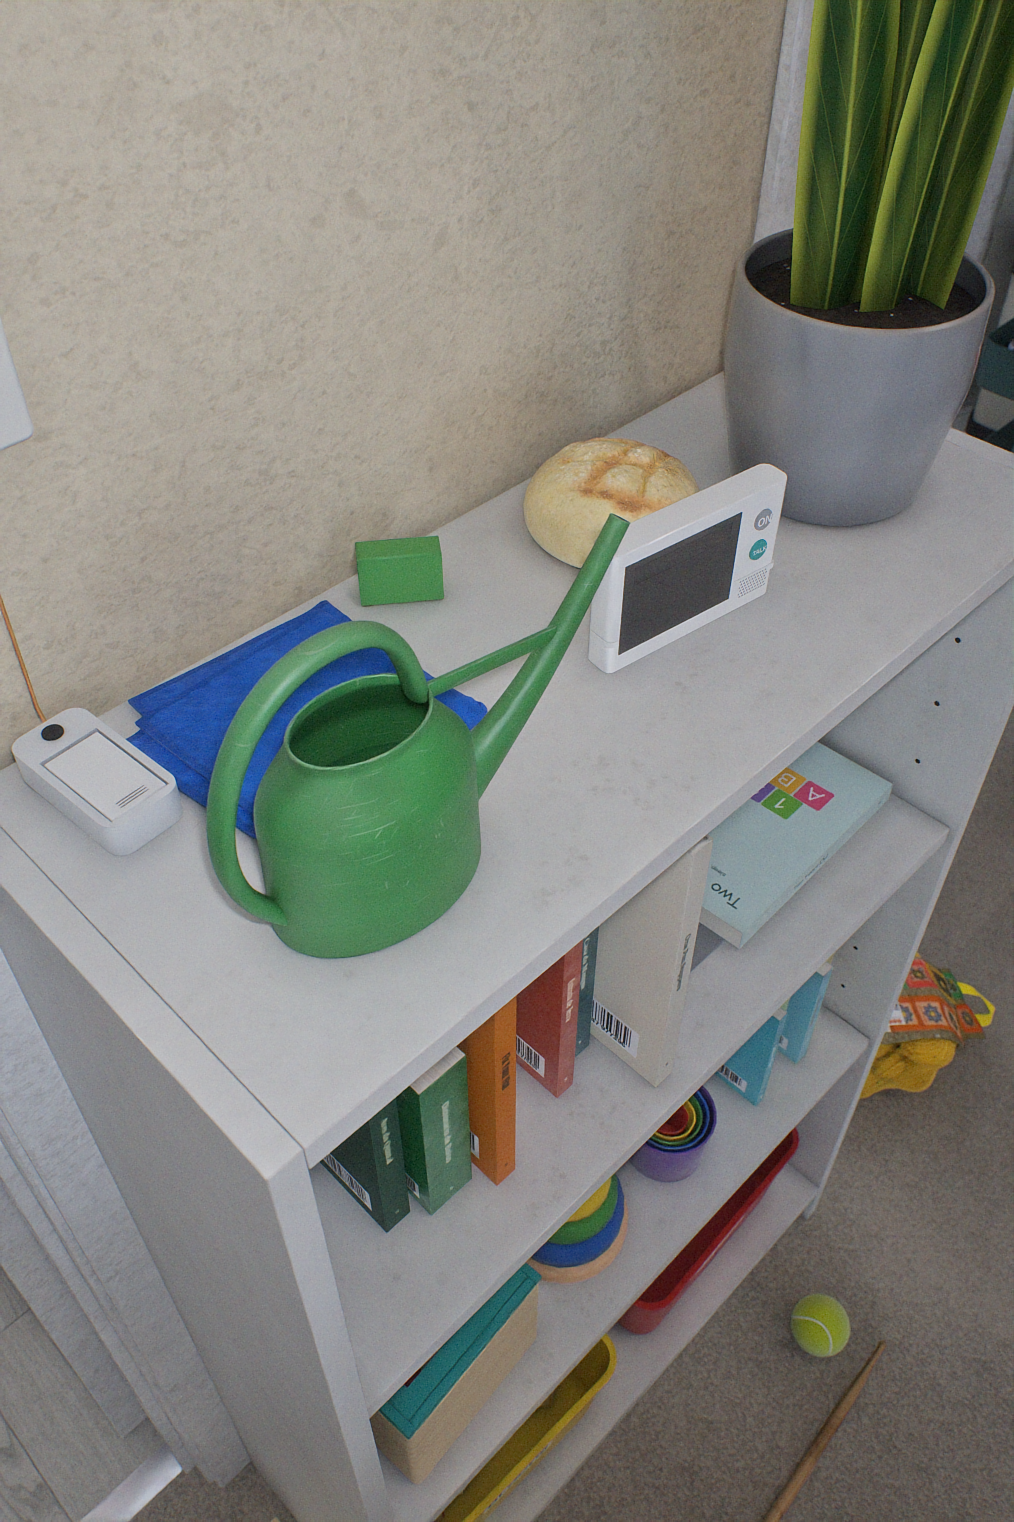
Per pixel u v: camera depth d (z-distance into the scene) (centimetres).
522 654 55.1
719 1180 114.1
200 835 58.9
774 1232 143.3
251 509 66.8
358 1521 85.3
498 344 74.2
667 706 65.3
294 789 48.6
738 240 86.3
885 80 62.2
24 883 56.9
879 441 71.1
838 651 68.5
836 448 71.7
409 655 48.8
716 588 68.5
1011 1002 175.9
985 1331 143.9
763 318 69.4
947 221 68.8
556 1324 105.0
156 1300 101.0
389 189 62.6
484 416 76.6
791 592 72.3
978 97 64.5
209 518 65.1
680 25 71.5
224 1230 61.1
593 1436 128.1
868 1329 144.1
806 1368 141.1
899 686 98.4
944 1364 141.4
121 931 54.9
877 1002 121.0
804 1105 119.5
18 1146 80.1
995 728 93.6
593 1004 85.2
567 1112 83.8
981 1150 159.9
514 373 76.5
